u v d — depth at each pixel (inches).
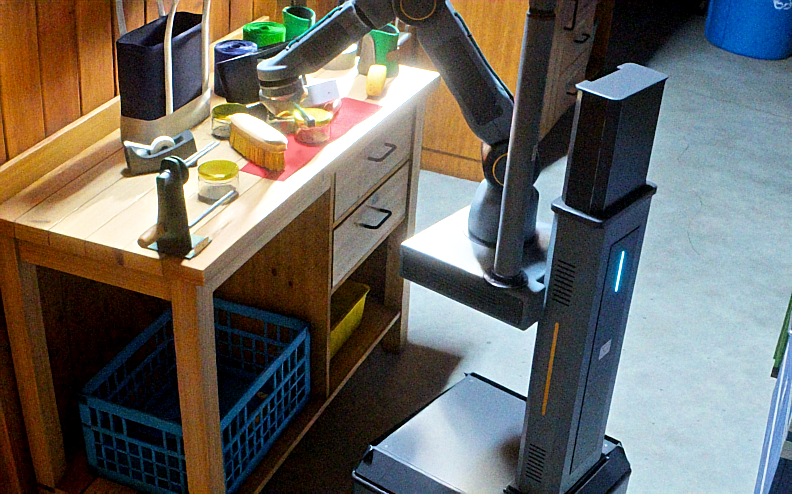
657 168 185.79
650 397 132.85
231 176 83.61
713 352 142.83
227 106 93.68
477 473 101.61
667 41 244.31
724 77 230.13
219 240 79.66
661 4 269.06
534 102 76.22
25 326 85.35
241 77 95.20
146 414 92.06
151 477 99.26
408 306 129.70
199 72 92.49
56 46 81.25
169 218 76.51
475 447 104.46
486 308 87.16
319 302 105.93
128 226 79.58
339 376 116.22
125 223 79.87
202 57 91.81
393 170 112.36
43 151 83.12
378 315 126.34
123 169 86.73
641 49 236.54
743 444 128.45
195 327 80.53
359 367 128.69
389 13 77.77
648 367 137.78
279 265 104.55
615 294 89.82
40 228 77.83
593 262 84.11
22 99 79.34
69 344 97.27
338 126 98.33
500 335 138.32
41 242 78.57
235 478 99.51
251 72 94.46
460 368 131.55
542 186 173.44
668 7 267.80
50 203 80.89
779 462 94.37
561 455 95.88
